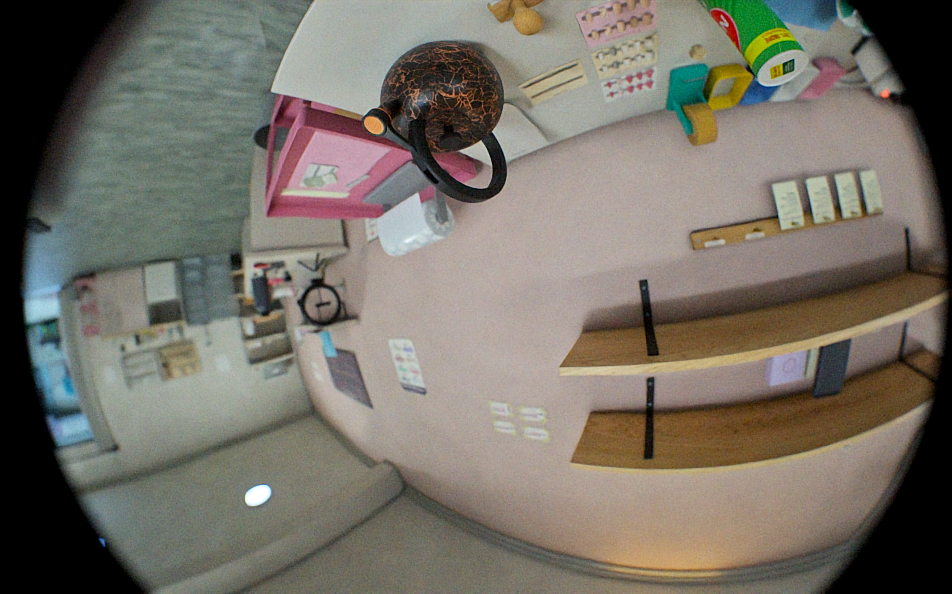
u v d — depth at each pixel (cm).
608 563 59.3
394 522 114.3
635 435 45.8
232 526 64.6
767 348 21.4
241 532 63.7
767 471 27.4
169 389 128.6
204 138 59.8
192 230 125.1
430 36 20.0
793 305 26.8
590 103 39.1
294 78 18.7
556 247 62.7
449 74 19.7
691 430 38.5
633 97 36.1
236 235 182.6
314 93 23.0
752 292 35.1
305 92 22.0
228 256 213.9
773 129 24.0
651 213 47.6
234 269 243.1
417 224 62.1
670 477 47.5
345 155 45.2
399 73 19.8
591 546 64.5
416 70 19.2
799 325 20.4
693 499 41.7
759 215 31.8
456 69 19.6
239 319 219.4
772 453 18.9
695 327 40.3
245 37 30.5
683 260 44.8
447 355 92.5
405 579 67.1
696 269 43.2
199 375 173.2
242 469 140.2
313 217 66.3
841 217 15.6
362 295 125.6
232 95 50.4
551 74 30.2
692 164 39.4
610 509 59.5
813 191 19.8
